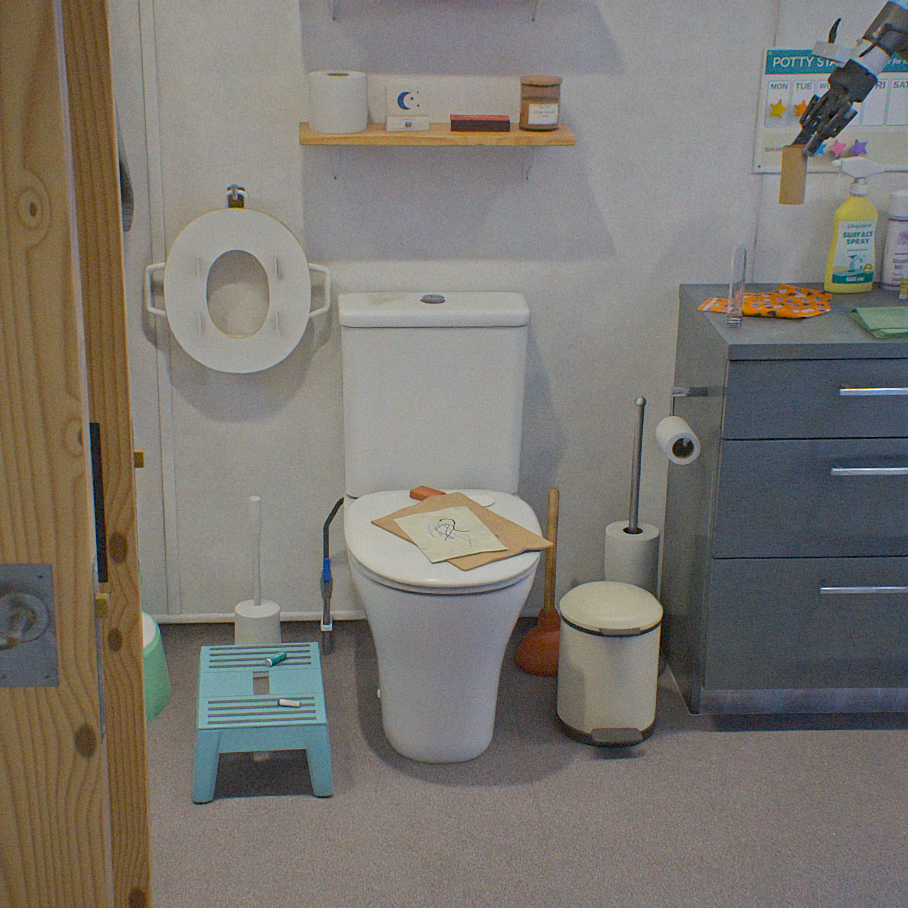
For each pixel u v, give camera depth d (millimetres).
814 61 3457
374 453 3504
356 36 3379
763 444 3262
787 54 3448
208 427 3630
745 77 3462
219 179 3454
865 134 3515
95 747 1621
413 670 3253
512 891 2964
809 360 3212
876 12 3438
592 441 3703
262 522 3713
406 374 3448
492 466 3533
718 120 3487
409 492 3451
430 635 3167
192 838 3102
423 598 3112
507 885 2980
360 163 3463
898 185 3560
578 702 3412
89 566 1558
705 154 3508
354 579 3256
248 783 3277
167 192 3456
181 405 3610
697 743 3445
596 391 3665
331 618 3783
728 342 3196
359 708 3555
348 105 3295
